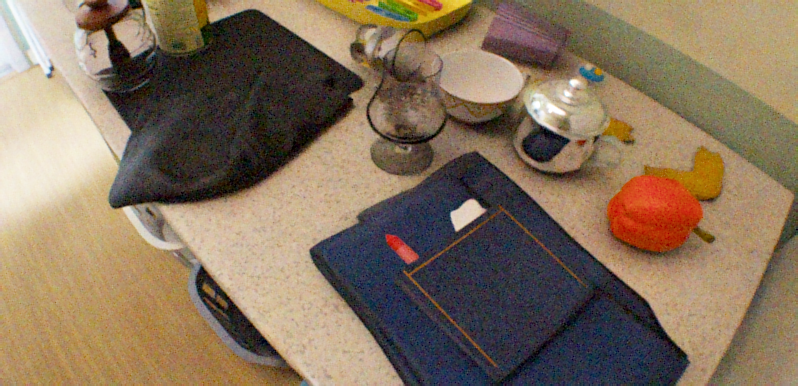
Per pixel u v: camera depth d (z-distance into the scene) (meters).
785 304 0.410
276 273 0.414
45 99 1.875
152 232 1.278
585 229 0.454
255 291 0.402
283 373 1.202
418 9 0.683
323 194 0.471
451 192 0.447
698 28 0.501
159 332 1.253
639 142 0.537
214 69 0.591
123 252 1.411
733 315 0.392
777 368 0.330
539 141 0.454
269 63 0.600
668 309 0.397
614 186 0.491
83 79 0.583
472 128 0.538
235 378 1.185
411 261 0.393
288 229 0.444
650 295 0.407
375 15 0.621
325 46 0.631
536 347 0.346
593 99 0.439
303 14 0.685
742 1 0.439
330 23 0.669
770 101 0.477
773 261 0.537
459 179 0.459
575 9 0.620
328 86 0.570
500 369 0.335
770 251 0.439
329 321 0.387
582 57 0.660
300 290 0.404
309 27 0.661
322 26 0.664
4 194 1.533
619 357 0.345
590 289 0.378
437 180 0.456
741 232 0.455
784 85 0.452
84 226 1.464
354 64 0.606
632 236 0.408
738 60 0.483
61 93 1.900
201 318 1.289
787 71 0.441
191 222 0.444
